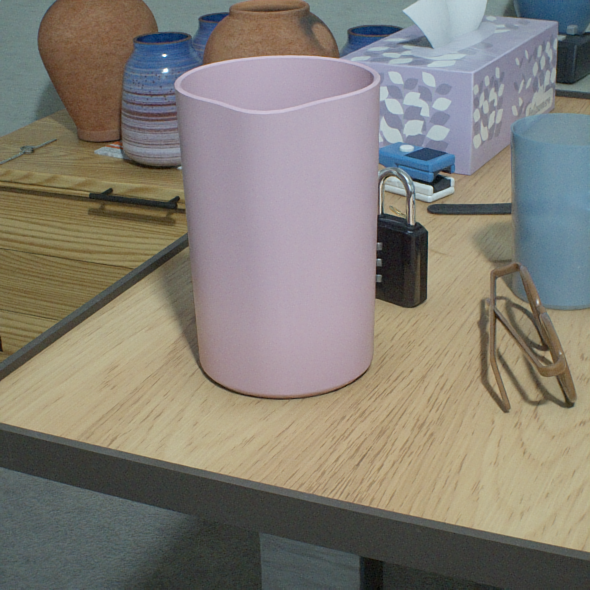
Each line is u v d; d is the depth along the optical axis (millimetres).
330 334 625
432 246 831
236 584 1696
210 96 650
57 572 1731
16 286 2093
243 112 557
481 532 512
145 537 1808
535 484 555
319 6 2199
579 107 1153
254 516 556
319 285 609
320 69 655
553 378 649
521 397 632
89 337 715
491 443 590
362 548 537
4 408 638
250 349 624
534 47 1063
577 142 1047
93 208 1956
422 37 1058
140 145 1915
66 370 677
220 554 1764
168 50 1873
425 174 903
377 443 594
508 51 1002
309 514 542
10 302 2114
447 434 600
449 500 546
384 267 741
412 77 960
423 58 981
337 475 569
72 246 2005
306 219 589
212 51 1811
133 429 614
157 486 574
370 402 633
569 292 753
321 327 620
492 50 1004
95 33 1975
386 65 967
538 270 787
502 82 1000
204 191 602
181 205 1862
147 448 597
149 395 647
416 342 696
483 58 977
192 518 1852
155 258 810
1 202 2034
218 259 613
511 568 507
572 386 605
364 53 1003
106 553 1772
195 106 585
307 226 591
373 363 673
